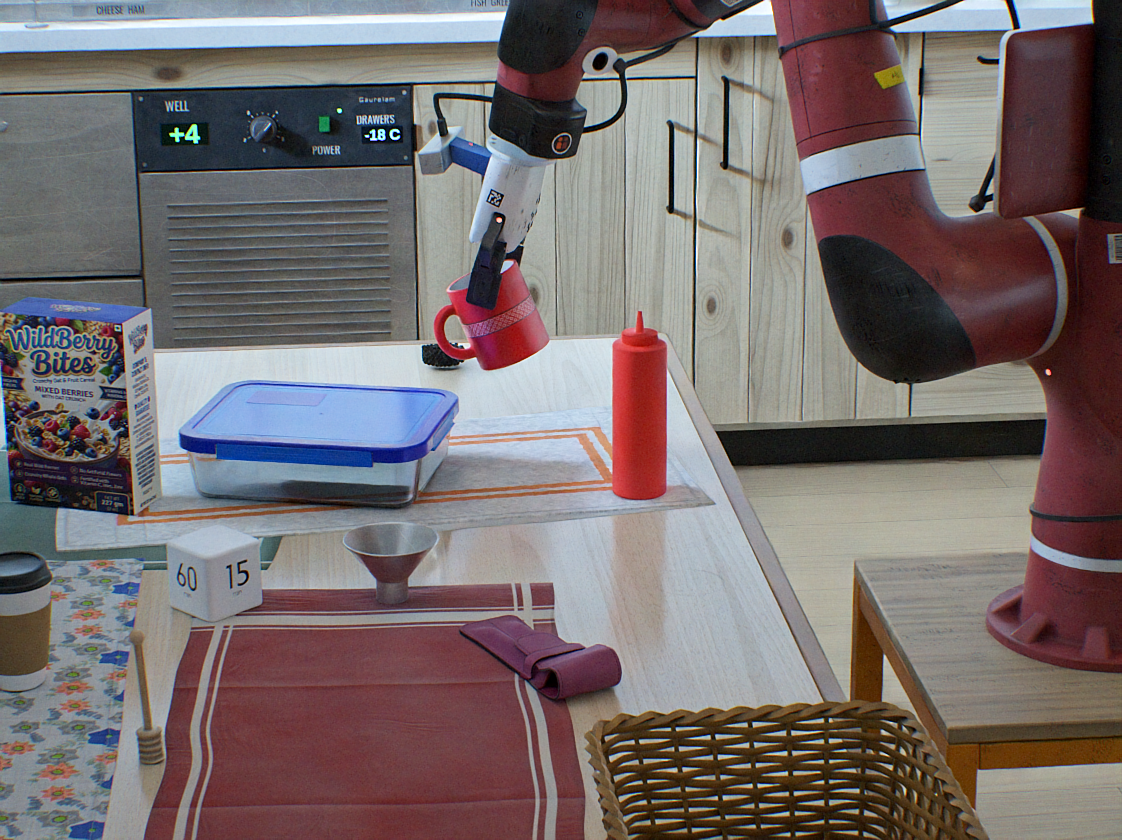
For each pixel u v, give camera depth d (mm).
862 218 2202
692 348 4885
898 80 2222
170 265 4717
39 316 2530
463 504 2591
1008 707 2208
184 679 2182
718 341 4863
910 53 4727
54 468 2577
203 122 4641
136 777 2004
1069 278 2262
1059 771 3719
